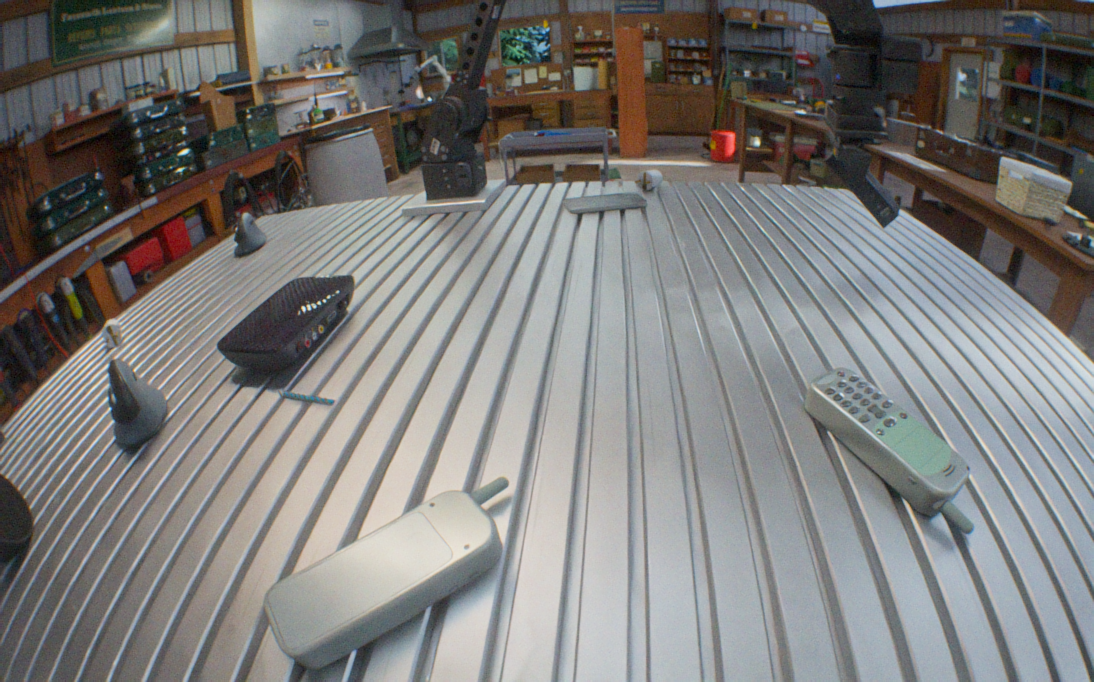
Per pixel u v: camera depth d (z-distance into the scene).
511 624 0.187
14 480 0.197
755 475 0.258
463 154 0.761
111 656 0.115
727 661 0.163
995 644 0.125
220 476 0.260
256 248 0.706
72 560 0.158
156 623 0.148
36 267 1.139
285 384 0.358
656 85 6.740
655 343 0.388
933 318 0.397
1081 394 0.259
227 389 0.352
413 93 7.061
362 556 0.194
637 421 0.325
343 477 0.269
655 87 6.760
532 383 0.350
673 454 0.280
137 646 0.130
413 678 0.161
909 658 0.142
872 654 0.148
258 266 0.641
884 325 0.391
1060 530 0.166
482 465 0.295
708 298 0.452
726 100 5.358
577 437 0.300
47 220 1.207
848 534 0.211
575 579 0.220
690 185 0.852
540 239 0.617
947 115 4.539
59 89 1.289
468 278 0.522
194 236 2.561
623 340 0.395
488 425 0.322
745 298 0.449
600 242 0.628
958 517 0.187
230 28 2.888
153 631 0.143
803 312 0.420
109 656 0.114
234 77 2.991
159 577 0.177
